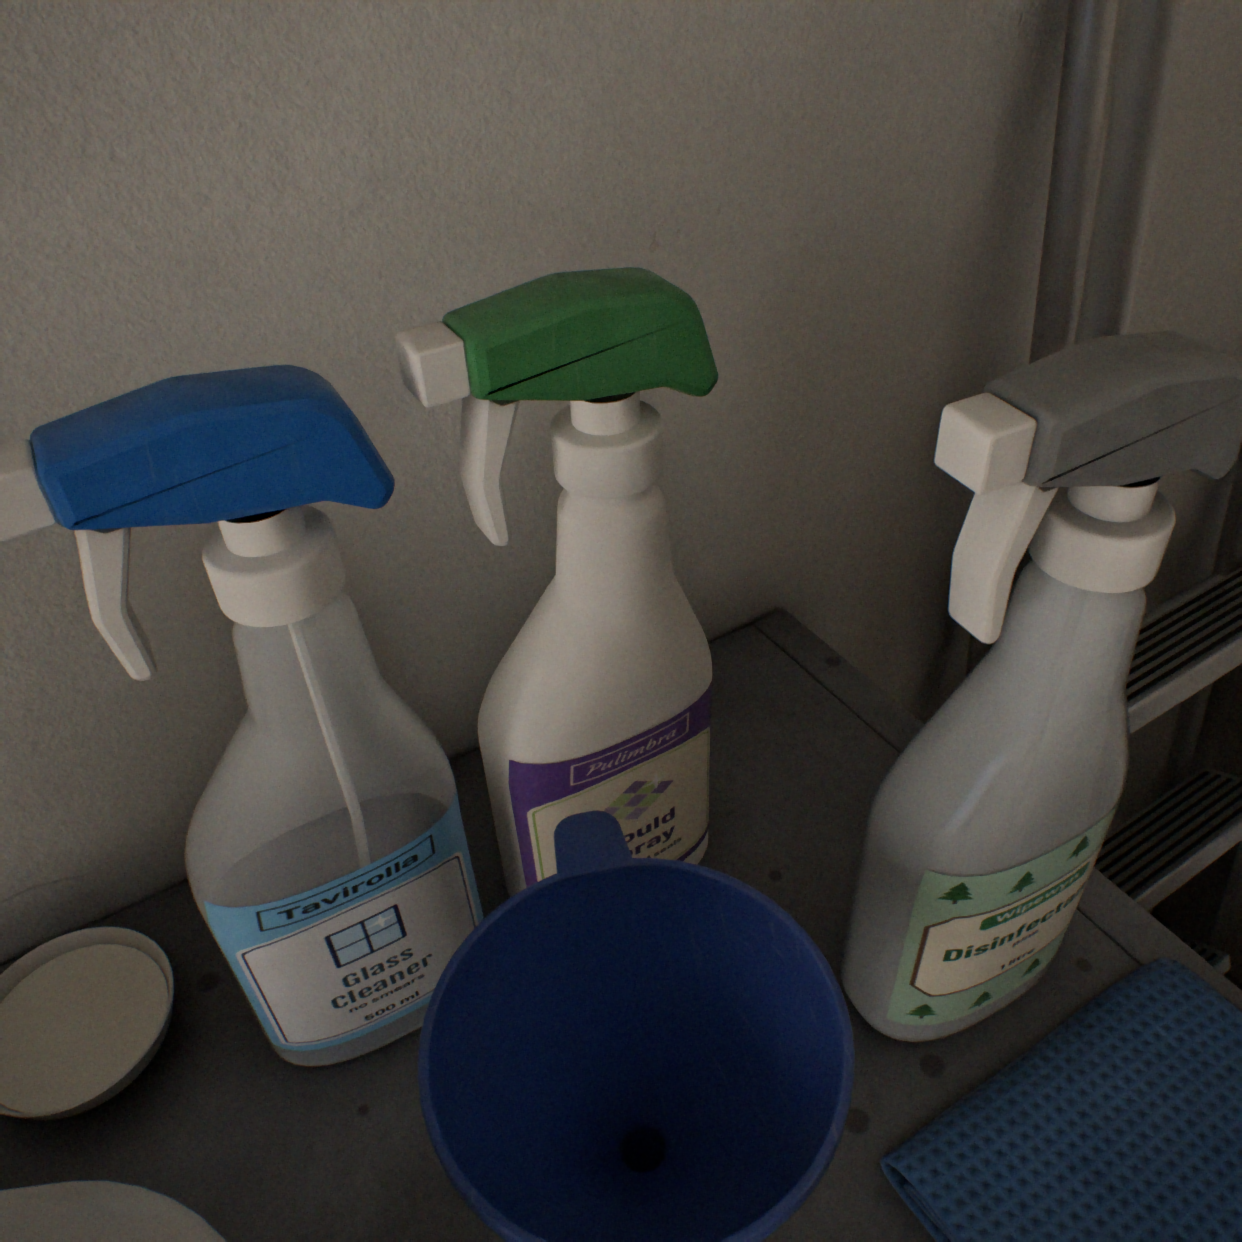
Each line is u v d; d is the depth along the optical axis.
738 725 0.529
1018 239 0.547
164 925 0.447
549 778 0.372
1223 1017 0.385
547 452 0.453
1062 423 0.233
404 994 0.384
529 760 0.368
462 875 0.376
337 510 0.412
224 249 0.336
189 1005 0.416
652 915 0.317
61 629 0.375
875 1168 0.359
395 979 0.376
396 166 0.352
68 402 0.335
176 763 0.434
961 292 0.545
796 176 0.446
